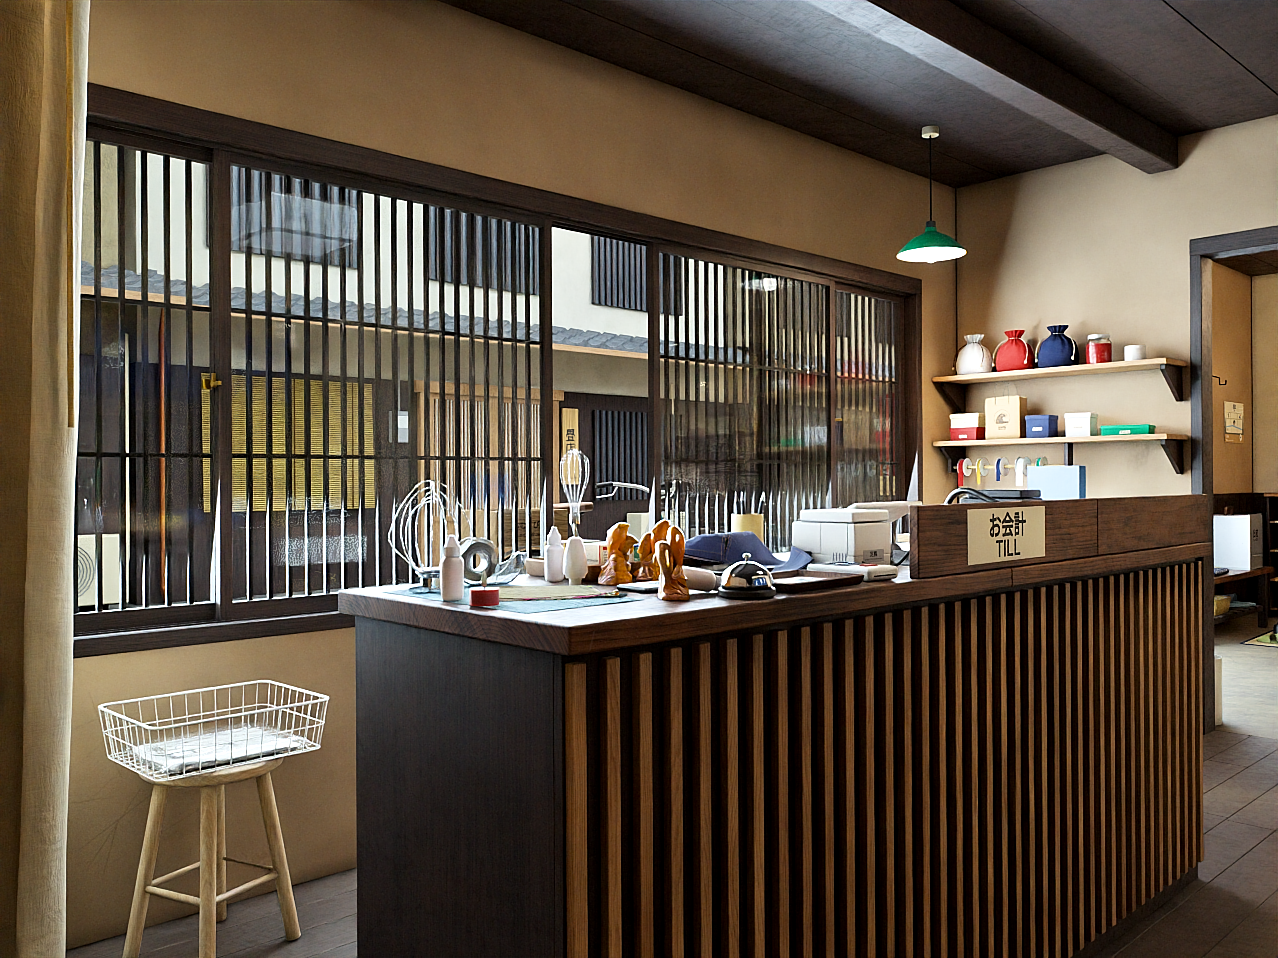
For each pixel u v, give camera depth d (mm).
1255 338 8017
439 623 1417
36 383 1802
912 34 2956
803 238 4182
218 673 2563
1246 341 7956
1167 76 3614
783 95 3771
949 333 4954
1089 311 4531
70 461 1852
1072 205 4584
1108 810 2302
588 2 3031
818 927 1588
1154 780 2494
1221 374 7565
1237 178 4102
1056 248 4637
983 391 4897
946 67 3195
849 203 4401
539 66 3263
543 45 3275
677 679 1360
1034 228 4712
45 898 1813
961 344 4979
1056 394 4639
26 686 1787
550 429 3317
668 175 3655
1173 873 2567
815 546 1916
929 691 1813
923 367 4793
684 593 1466
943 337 4916
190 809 2515
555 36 3257
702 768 1392
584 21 3152
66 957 2292
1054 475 2812
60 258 1831
